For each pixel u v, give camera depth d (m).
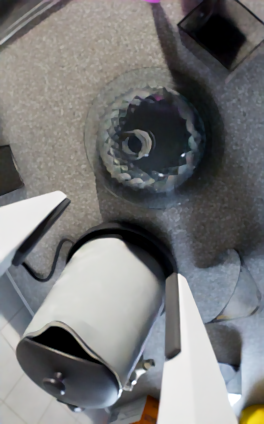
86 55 0.333
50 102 0.370
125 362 0.233
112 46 0.319
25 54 0.354
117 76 0.332
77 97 0.357
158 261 0.368
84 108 0.360
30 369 0.236
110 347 0.227
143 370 0.424
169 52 0.303
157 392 0.511
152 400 0.512
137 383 0.515
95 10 0.305
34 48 0.348
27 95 0.376
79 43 0.329
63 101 0.364
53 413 0.443
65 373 0.217
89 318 0.239
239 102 0.299
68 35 0.328
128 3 0.290
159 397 0.516
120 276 0.303
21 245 0.052
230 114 0.308
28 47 0.349
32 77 0.364
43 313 0.254
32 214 0.060
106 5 0.298
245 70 0.282
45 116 0.379
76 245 0.410
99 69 0.335
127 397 0.546
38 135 0.393
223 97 0.303
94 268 0.308
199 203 0.357
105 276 0.295
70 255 0.419
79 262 0.332
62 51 0.339
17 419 0.361
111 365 0.216
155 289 0.329
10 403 0.370
